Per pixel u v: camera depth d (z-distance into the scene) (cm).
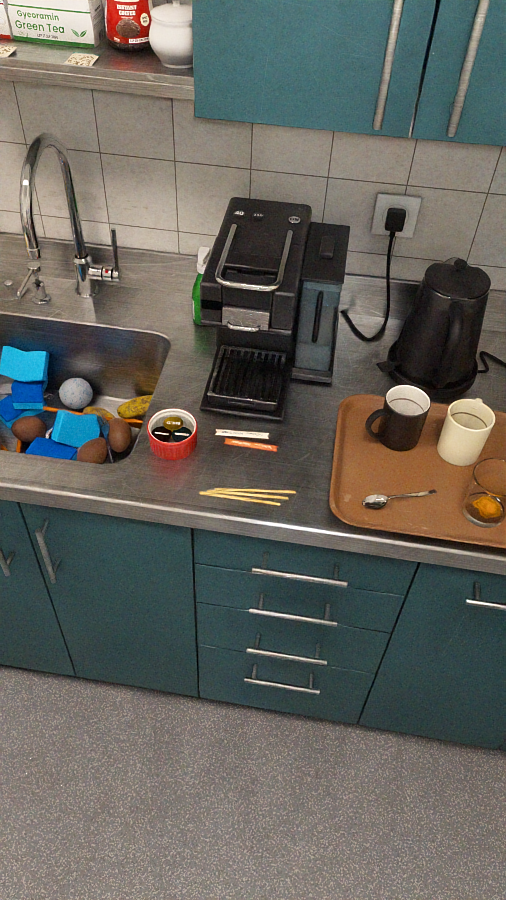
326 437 129.7
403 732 172.8
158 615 149.3
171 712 185.1
